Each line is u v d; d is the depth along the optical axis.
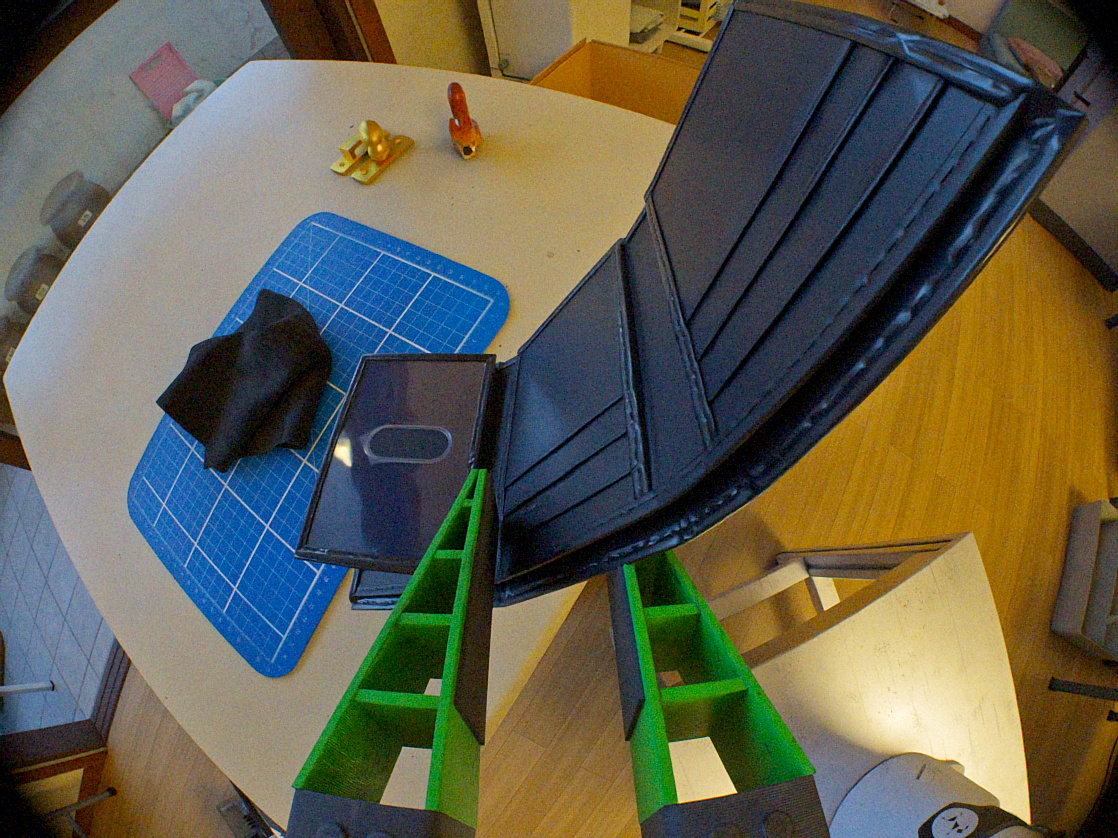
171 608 0.228
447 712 0.056
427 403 0.147
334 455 0.134
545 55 0.792
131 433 0.270
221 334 0.285
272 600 0.226
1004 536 0.751
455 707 0.059
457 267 0.284
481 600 0.083
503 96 0.345
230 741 0.200
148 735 0.711
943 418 0.848
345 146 0.317
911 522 0.788
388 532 0.120
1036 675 0.633
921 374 0.883
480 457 0.137
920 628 0.311
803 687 0.308
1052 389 0.843
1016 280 0.952
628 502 0.078
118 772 0.666
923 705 0.288
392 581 0.133
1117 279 0.857
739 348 0.057
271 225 0.318
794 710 0.303
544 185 0.305
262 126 0.374
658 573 0.087
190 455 0.258
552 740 0.720
